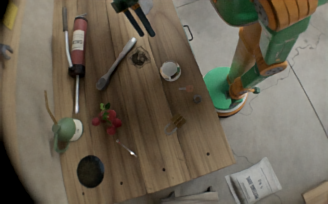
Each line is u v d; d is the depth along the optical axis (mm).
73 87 710
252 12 354
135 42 741
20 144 473
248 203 1173
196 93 656
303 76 1509
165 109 646
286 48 337
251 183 1190
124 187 570
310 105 1423
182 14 1832
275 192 1240
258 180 1192
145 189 565
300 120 1393
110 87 694
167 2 808
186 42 730
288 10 220
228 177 1296
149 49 735
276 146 1348
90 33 793
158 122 633
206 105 638
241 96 685
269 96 1480
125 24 789
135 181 574
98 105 674
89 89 700
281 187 1236
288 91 1479
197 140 602
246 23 373
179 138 610
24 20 647
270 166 1293
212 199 1075
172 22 769
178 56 712
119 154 608
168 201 1092
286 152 1326
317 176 1242
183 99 653
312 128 1363
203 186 1302
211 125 614
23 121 520
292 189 1234
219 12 384
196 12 1825
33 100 597
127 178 579
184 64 699
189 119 627
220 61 1623
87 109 677
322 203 822
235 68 1050
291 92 1474
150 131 625
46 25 798
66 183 585
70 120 602
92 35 787
